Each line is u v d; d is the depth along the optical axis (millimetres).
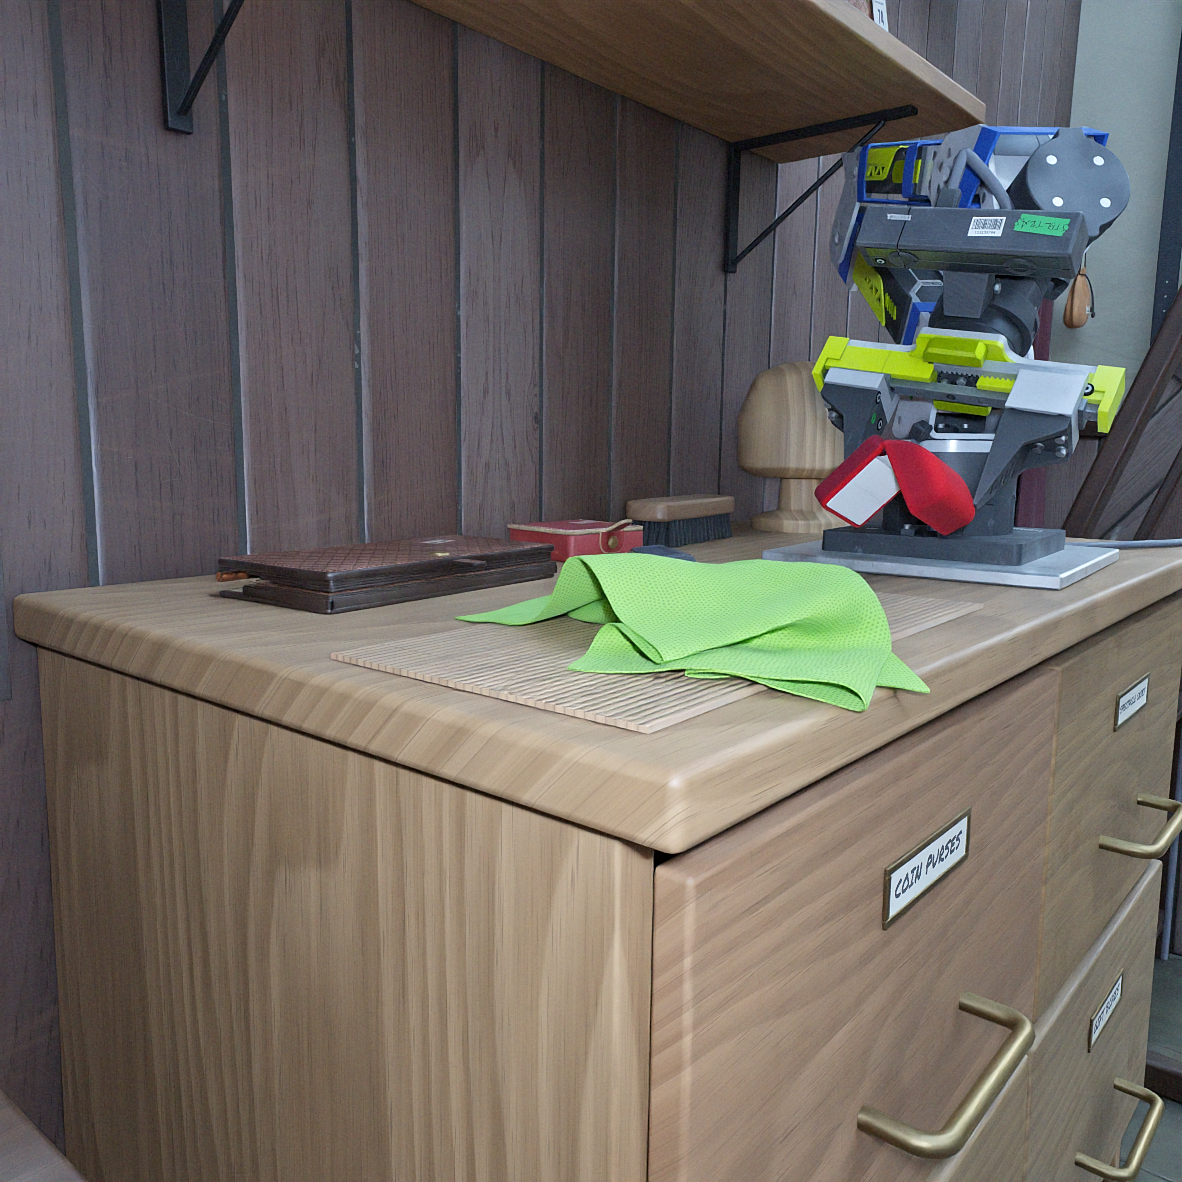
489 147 808
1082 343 1939
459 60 777
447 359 796
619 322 955
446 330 792
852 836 401
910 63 856
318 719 386
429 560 567
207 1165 507
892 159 795
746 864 336
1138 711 787
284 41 663
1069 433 593
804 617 397
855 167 884
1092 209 587
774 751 318
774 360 1183
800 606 403
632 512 854
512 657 408
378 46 718
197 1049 502
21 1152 302
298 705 394
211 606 534
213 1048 491
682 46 804
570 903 326
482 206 808
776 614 399
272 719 409
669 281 1009
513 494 869
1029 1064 655
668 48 808
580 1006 328
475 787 334
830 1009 401
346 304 719
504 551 618
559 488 914
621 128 929
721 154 1057
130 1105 558
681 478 1062
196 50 619
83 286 582
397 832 381
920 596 603
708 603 419
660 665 378
